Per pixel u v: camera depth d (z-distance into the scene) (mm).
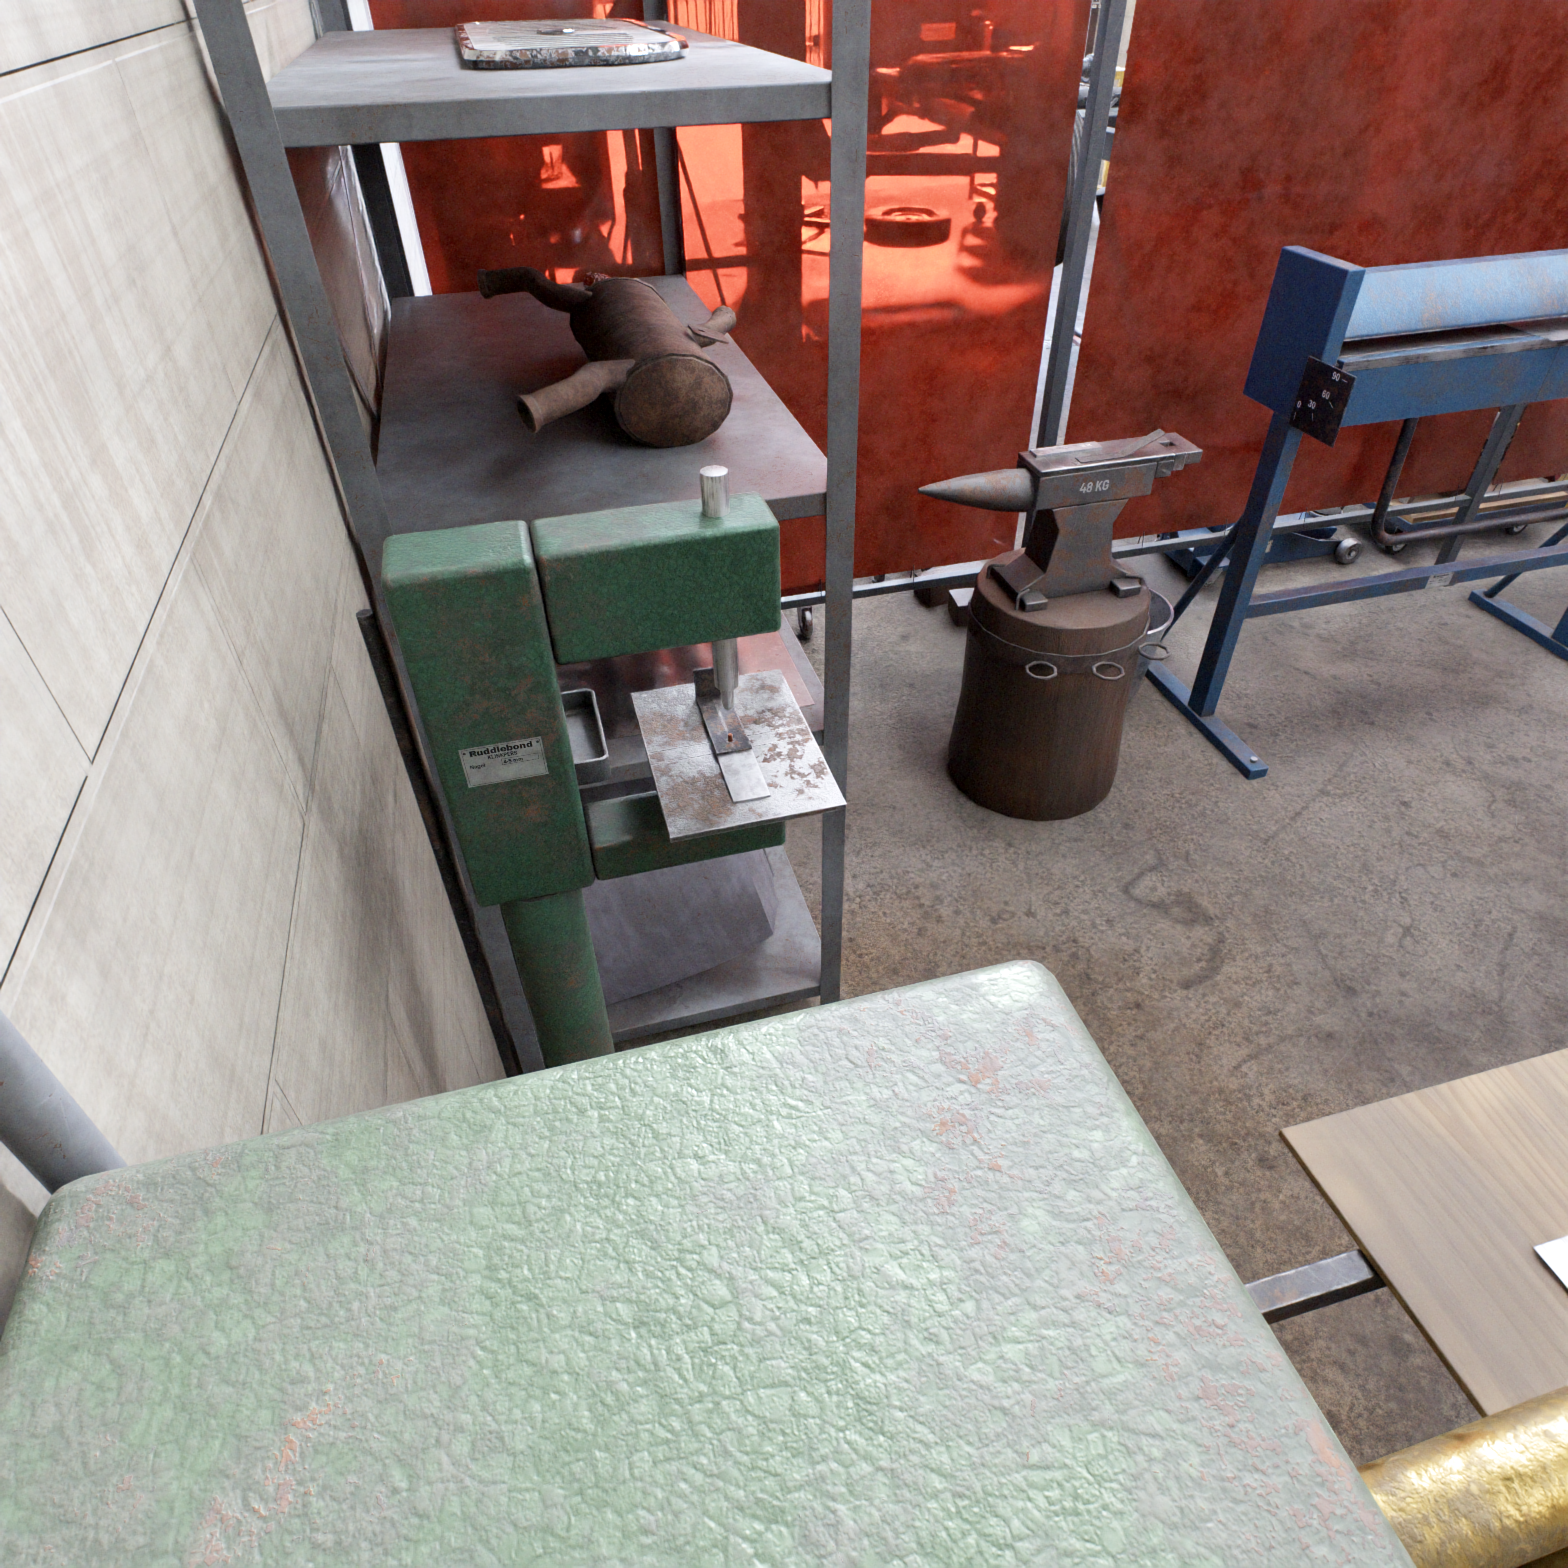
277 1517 227
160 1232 278
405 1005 929
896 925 2071
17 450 403
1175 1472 231
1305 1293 539
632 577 699
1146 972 1967
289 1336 256
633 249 2589
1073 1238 272
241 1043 520
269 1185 288
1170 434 2028
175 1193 286
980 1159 290
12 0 478
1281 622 2958
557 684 736
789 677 1519
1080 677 2068
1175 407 4317
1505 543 3317
